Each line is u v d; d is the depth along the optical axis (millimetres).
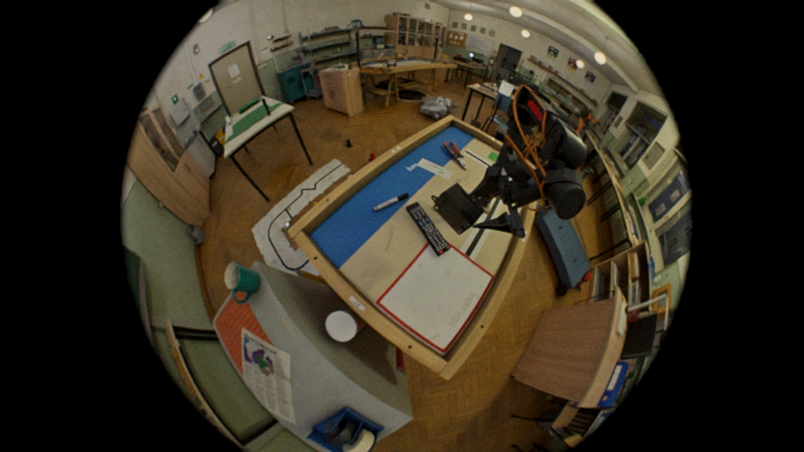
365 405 210
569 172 157
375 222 538
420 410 578
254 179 1450
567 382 239
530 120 307
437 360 307
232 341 208
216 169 1565
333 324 378
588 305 513
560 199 164
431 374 747
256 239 1099
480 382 689
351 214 545
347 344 433
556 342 572
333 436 91
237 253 1003
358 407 203
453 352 330
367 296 421
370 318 357
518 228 241
